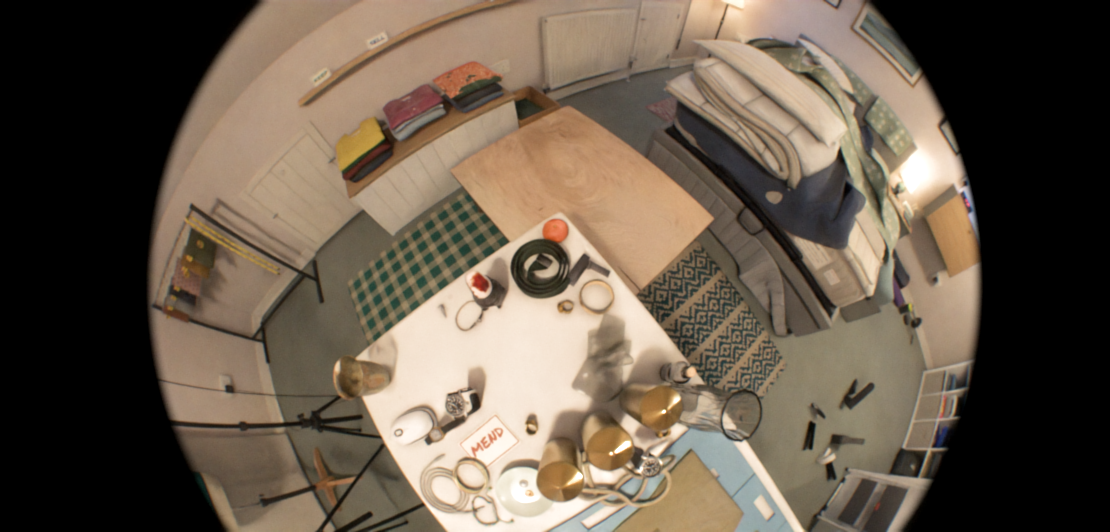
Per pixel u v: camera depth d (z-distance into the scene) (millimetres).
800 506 815
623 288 511
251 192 705
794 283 1001
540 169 1099
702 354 1173
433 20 748
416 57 924
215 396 503
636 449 411
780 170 746
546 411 438
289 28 290
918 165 636
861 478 659
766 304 1227
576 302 503
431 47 925
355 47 649
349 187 977
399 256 1353
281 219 988
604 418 371
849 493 687
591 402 443
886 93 599
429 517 897
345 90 799
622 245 977
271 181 786
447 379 454
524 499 378
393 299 1270
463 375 458
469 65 1055
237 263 835
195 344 466
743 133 785
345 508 844
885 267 798
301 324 1212
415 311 498
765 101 674
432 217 1432
